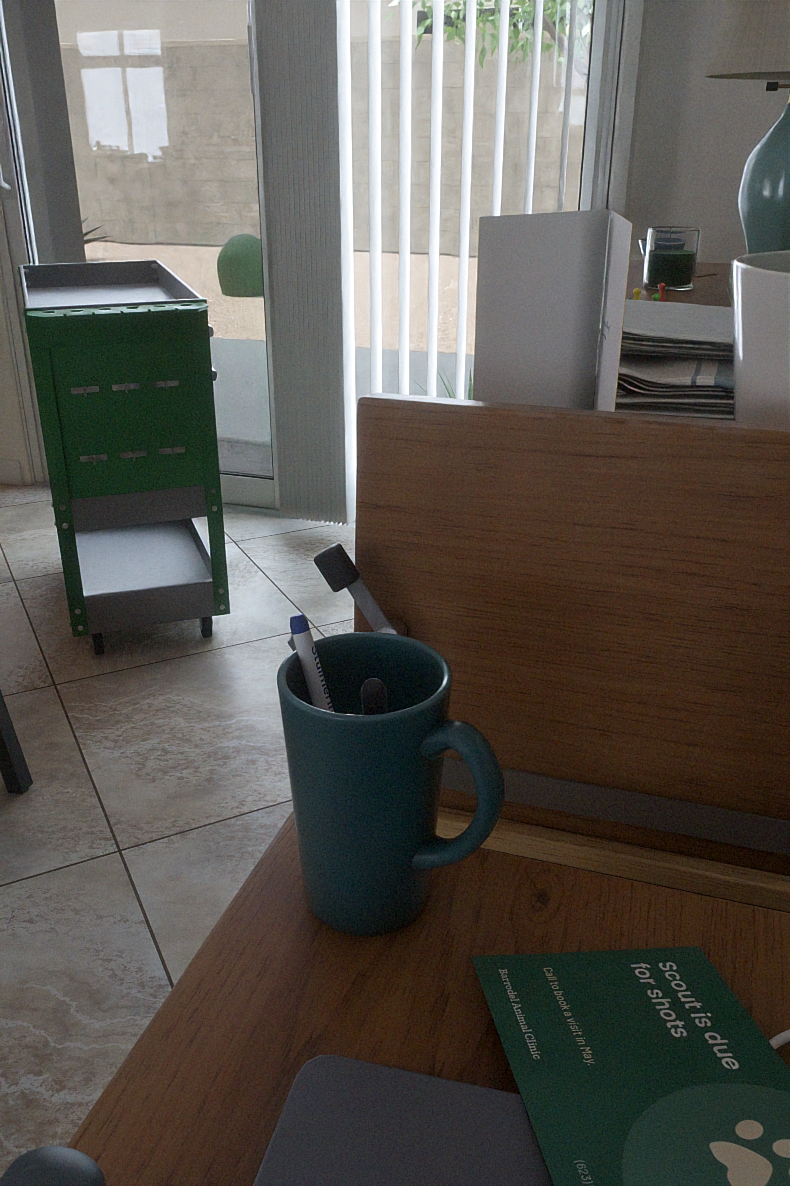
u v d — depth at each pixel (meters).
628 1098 0.365
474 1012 0.426
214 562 2.236
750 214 1.646
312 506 2.919
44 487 3.326
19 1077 1.263
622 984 0.430
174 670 2.210
